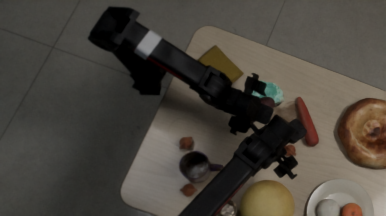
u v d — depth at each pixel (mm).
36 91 2195
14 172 2101
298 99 1606
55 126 2174
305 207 1548
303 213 1543
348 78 1679
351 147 1573
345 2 2573
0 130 2131
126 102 2252
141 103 2262
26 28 2253
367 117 1622
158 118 1535
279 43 2452
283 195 1420
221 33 1638
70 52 2262
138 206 1463
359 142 1582
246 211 1400
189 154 1448
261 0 2491
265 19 2470
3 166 2099
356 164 1611
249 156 1147
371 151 1582
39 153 2136
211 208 1081
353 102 1662
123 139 2210
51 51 2248
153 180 1488
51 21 2280
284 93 1626
